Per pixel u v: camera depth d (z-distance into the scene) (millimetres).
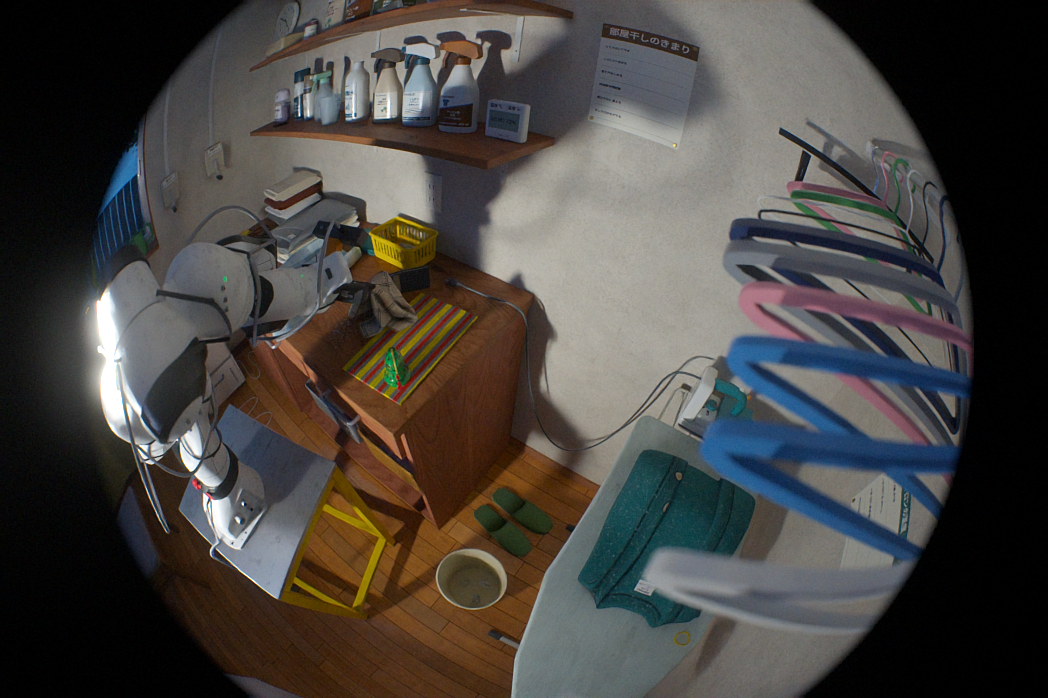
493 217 954
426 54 601
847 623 57
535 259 967
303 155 1234
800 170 362
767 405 813
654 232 746
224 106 898
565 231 868
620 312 922
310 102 854
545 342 1132
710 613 505
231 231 1373
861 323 215
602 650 467
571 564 590
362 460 1373
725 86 462
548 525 1345
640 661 444
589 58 563
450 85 618
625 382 1051
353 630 939
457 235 1061
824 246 209
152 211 806
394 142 653
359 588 978
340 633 912
